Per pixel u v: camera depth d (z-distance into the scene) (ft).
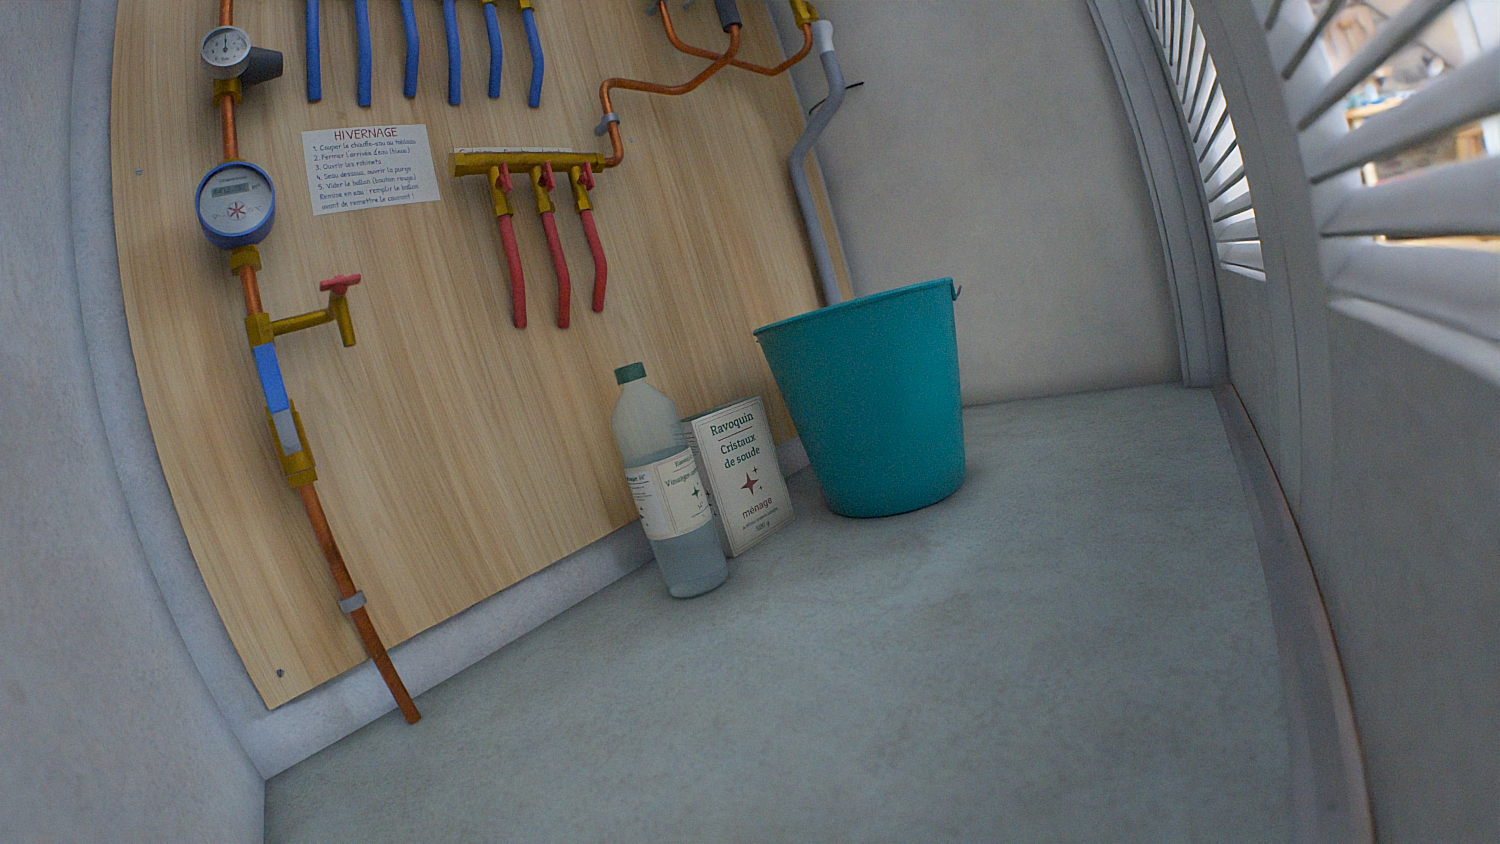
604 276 2.170
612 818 0.939
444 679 1.703
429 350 1.719
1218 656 0.839
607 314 2.303
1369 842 0.362
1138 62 2.100
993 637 1.199
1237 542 1.148
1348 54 6.468
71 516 0.621
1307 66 0.549
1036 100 2.719
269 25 1.176
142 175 0.936
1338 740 0.524
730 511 2.202
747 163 3.090
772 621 1.602
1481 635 0.229
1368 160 0.394
